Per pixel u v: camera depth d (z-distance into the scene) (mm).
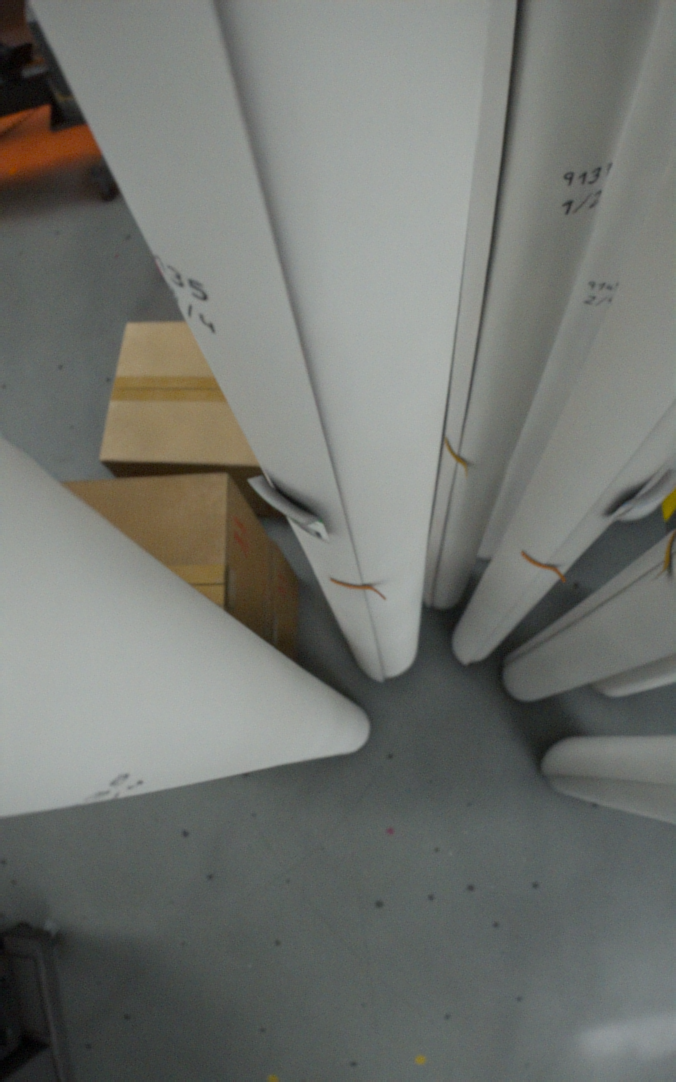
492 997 1339
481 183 384
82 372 1745
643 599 620
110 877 1448
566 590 1543
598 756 1074
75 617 147
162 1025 1357
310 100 143
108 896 1438
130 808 1485
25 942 1277
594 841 1409
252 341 245
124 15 114
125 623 177
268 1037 1342
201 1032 1350
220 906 1423
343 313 232
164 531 955
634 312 318
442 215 211
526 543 680
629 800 908
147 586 205
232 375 286
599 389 392
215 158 154
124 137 157
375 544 512
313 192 174
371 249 204
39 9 124
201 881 1439
